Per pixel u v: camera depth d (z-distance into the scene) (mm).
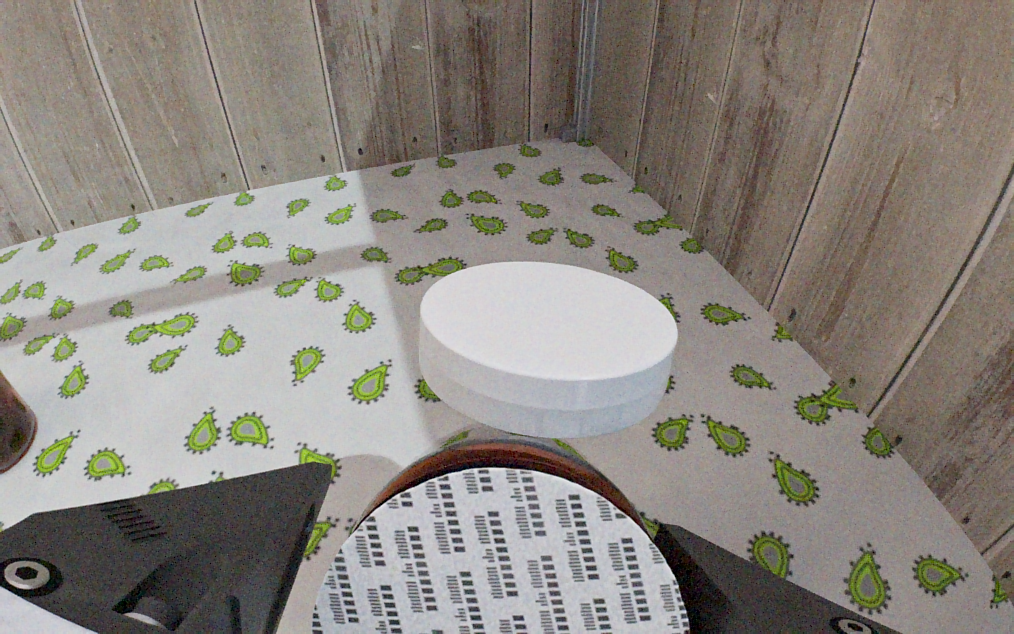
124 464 345
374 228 560
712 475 337
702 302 464
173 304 474
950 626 246
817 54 339
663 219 565
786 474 334
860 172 331
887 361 339
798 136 376
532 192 610
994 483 265
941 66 254
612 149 661
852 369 372
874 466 334
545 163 664
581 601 85
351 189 624
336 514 322
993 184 242
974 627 241
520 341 129
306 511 90
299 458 352
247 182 625
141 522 66
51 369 412
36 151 512
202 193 614
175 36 498
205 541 67
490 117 671
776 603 80
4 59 439
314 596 283
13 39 431
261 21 519
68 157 531
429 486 89
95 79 493
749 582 87
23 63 451
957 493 294
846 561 286
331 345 432
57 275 514
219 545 67
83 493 325
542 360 121
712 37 438
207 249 540
